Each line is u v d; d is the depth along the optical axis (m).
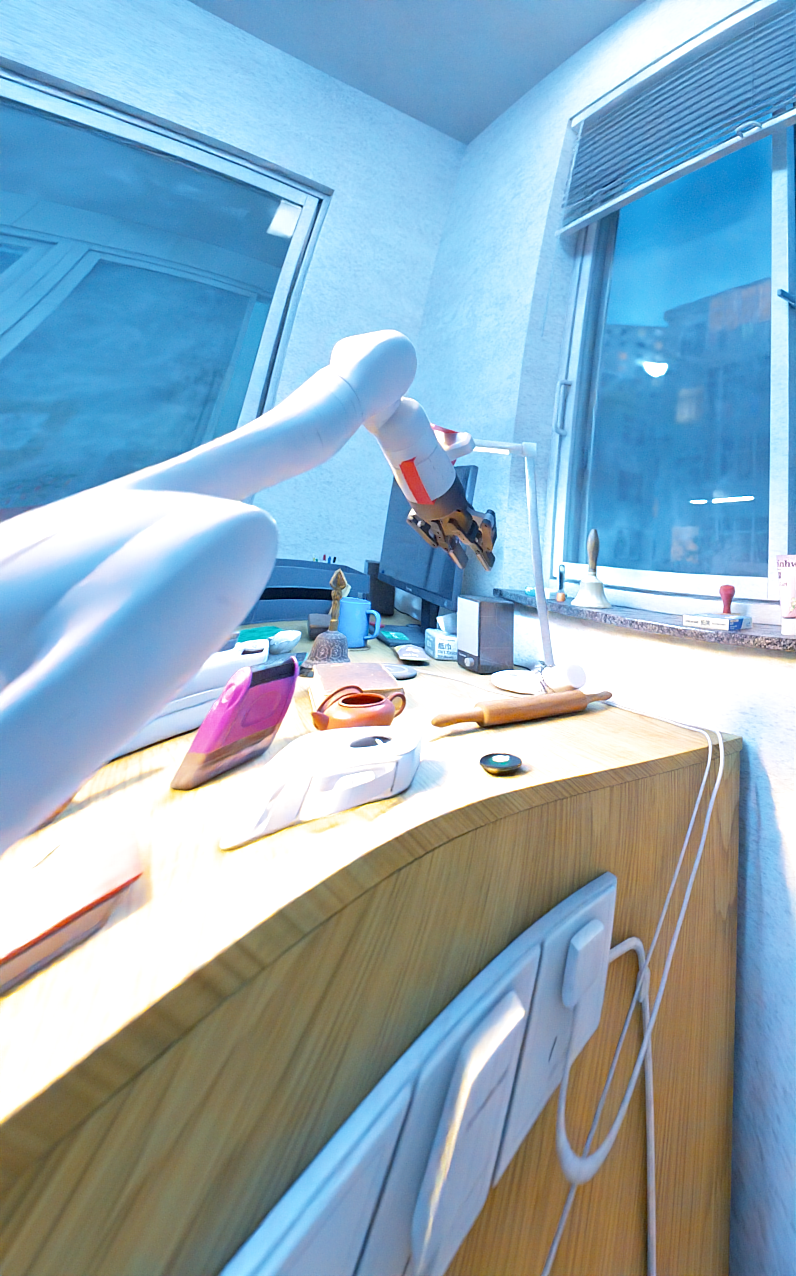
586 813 0.551
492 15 1.741
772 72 1.265
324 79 1.864
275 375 1.630
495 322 1.657
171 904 0.401
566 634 1.099
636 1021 0.549
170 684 0.275
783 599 0.843
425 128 2.235
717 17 1.435
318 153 1.824
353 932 0.398
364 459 1.793
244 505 0.313
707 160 1.318
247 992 0.368
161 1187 0.356
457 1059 0.418
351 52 1.791
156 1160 0.354
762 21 1.351
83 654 0.247
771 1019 0.634
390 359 0.558
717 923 0.646
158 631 0.262
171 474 0.326
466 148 2.392
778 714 0.773
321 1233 0.378
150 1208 0.355
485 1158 0.410
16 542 0.266
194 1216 0.364
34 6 1.392
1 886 0.467
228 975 0.362
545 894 0.497
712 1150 0.603
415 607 1.563
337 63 1.831
